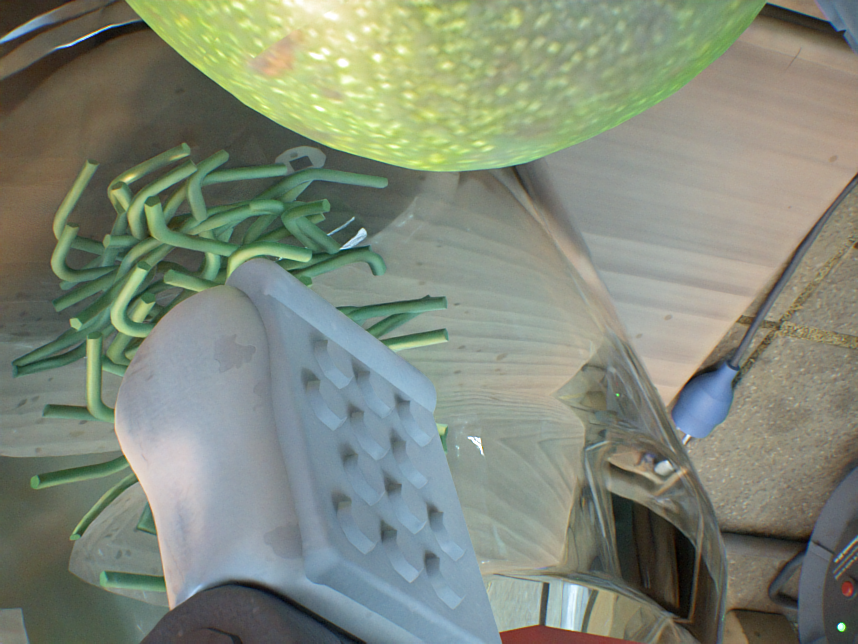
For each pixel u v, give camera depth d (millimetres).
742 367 1670
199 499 112
